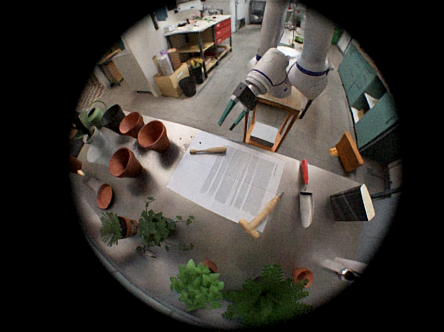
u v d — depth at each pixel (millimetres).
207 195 474
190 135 582
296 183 487
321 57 382
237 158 532
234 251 395
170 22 1365
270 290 249
